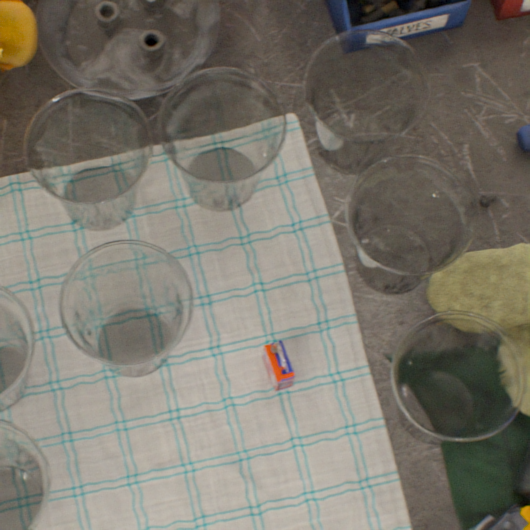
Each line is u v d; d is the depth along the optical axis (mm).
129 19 1116
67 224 1077
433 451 1018
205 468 1018
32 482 1017
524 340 1025
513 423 1021
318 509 1006
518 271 1028
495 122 1093
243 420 1027
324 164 1087
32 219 1079
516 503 1003
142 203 1080
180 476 1017
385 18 1119
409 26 1092
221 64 1115
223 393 1034
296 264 1062
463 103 1099
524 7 1103
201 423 1028
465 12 1093
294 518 1004
